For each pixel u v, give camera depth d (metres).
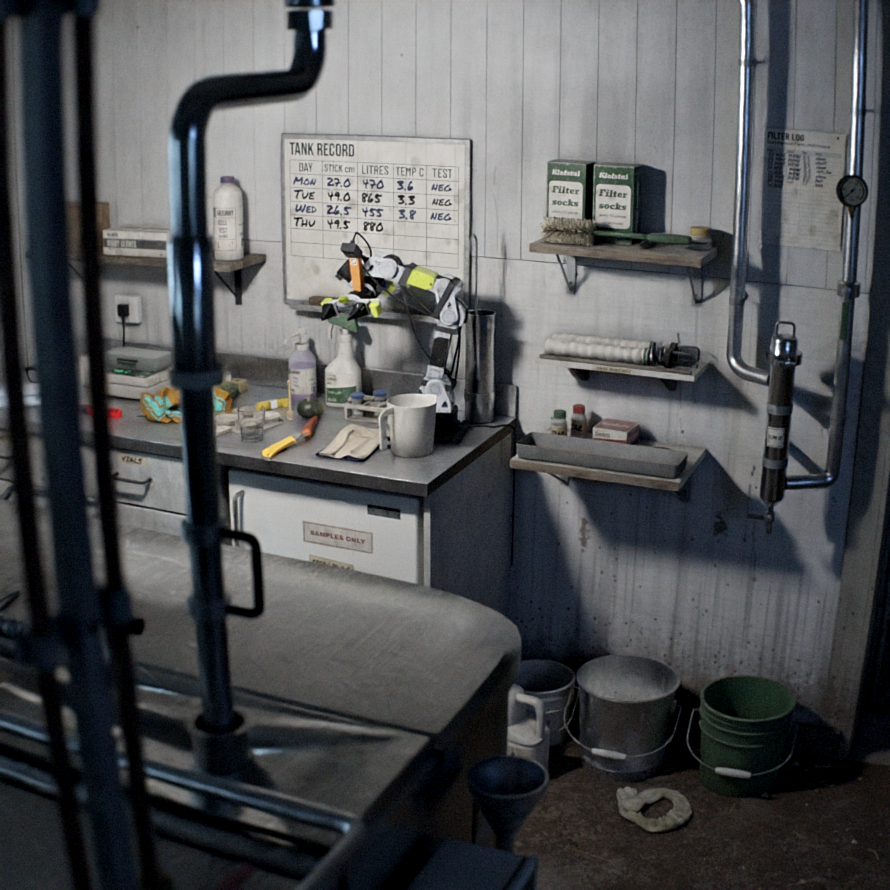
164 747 1.511
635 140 3.322
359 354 3.813
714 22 3.151
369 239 3.682
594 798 3.415
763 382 3.206
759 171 3.216
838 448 3.239
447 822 1.635
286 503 3.377
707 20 3.156
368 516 3.289
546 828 3.281
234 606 1.418
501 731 1.804
